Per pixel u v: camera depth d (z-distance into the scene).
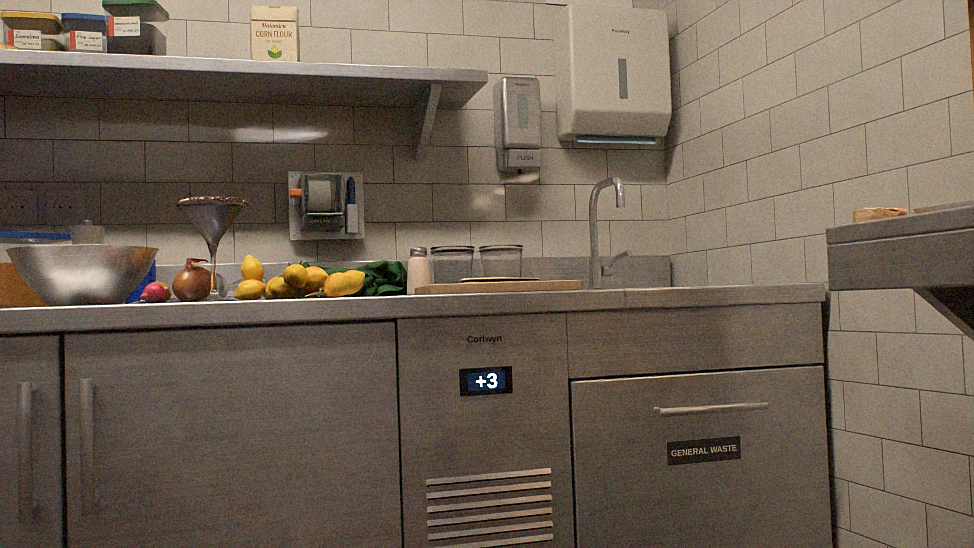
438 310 1.484
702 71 2.169
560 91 2.245
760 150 1.931
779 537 1.659
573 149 2.300
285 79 1.876
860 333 1.627
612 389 1.579
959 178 1.391
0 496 1.296
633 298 1.586
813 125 1.747
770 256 1.903
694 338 1.634
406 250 2.162
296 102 2.086
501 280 1.689
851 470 1.661
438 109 2.203
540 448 1.539
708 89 2.143
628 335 1.597
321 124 2.119
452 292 1.551
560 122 2.251
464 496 1.496
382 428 1.459
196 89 1.933
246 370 1.403
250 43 1.928
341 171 2.127
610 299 1.573
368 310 1.450
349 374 1.448
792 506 1.671
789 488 1.671
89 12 1.985
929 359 1.462
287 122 2.097
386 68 1.896
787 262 1.843
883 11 1.548
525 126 2.163
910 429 1.508
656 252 2.353
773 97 1.878
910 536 1.514
